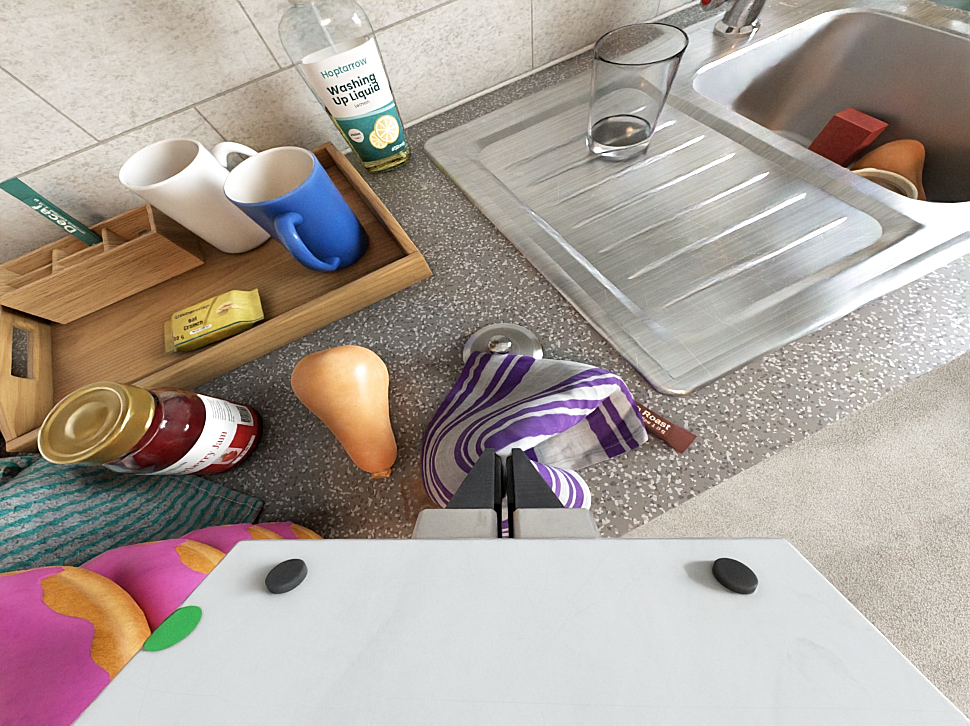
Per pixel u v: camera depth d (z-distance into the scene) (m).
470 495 0.094
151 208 0.344
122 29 0.282
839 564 0.888
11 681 0.097
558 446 0.249
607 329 0.280
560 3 0.403
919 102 0.420
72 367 0.337
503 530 0.164
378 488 0.256
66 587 0.119
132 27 0.283
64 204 0.362
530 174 0.381
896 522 0.908
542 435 0.138
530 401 0.175
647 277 0.305
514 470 0.105
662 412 0.251
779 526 0.939
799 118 0.523
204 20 0.297
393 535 0.241
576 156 0.382
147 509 0.262
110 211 0.384
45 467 0.240
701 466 0.233
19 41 0.265
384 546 0.063
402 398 0.284
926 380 1.040
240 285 0.352
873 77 0.440
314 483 0.264
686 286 0.296
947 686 0.773
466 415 0.245
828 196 0.314
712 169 0.347
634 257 0.316
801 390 0.244
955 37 0.375
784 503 0.959
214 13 0.296
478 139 0.409
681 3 0.465
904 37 0.403
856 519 0.922
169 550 0.152
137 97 0.318
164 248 0.342
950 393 1.017
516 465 0.108
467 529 0.077
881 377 0.240
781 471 0.993
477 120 0.422
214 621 0.051
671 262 0.308
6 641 0.102
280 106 0.370
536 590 0.054
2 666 0.098
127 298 0.368
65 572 0.129
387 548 0.063
